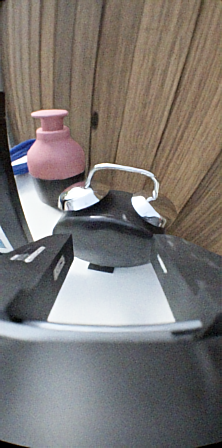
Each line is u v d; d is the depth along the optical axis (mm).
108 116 296
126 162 350
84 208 123
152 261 115
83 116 345
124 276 205
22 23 178
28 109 530
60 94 344
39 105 449
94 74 231
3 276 59
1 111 73
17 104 577
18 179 319
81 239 142
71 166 201
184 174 264
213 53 95
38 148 180
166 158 272
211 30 67
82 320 162
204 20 58
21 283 56
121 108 260
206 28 67
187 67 132
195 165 238
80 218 127
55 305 171
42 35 197
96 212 128
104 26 122
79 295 183
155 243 109
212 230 287
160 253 96
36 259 77
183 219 329
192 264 73
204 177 242
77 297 181
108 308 175
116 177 410
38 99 429
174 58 128
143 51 141
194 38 88
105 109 287
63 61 245
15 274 62
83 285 192
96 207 132
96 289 190
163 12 66
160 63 146
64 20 133
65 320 160
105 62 195
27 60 314
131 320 166
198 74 132
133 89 213
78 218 128
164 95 188
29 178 323
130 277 204
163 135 245
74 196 122
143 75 180
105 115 300
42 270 67
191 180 261
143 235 127
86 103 307
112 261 170
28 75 371
